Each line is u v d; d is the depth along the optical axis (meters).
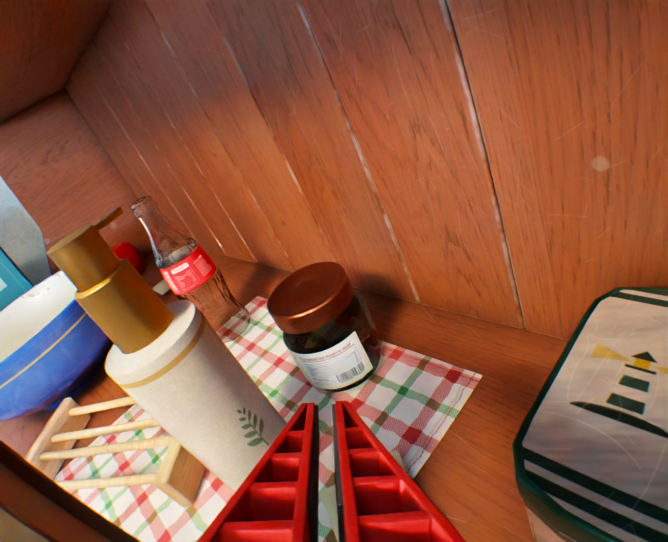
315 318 0.271
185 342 0.193
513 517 0.200
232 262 0.628
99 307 0.177
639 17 0.137
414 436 0.264
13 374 0.381
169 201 0.674
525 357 0.280
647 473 0.128
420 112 0.236
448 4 0.185
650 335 0.171
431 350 0.320
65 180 0.715
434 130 0.238
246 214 0.496
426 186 0.271
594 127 0.177
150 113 0.496
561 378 0.174
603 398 0.158
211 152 0.451
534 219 0.231
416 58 0.215
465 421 0.259
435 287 0.337
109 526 0.091
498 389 0.268
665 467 0.127
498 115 0.206
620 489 0.128
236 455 0.222
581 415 0.156
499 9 0.171
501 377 0.275
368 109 0.261
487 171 0.233
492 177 0.233
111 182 0.772
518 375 0.270
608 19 0.145
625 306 0.189
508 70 0.187
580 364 0.175
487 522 0.204
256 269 0.572
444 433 0.257
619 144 0.174
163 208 0.725
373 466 0.085
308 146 0.328
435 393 0.285
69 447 0.389
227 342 0.444
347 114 0.276
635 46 0.145
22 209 0.734
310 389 0.336
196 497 0.288
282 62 0.284
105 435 0.392
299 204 0.397
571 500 0.133
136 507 0.300
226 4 0.281
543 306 0.270
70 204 0.727
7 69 0.380
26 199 0.674
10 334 0.554
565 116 0.183
